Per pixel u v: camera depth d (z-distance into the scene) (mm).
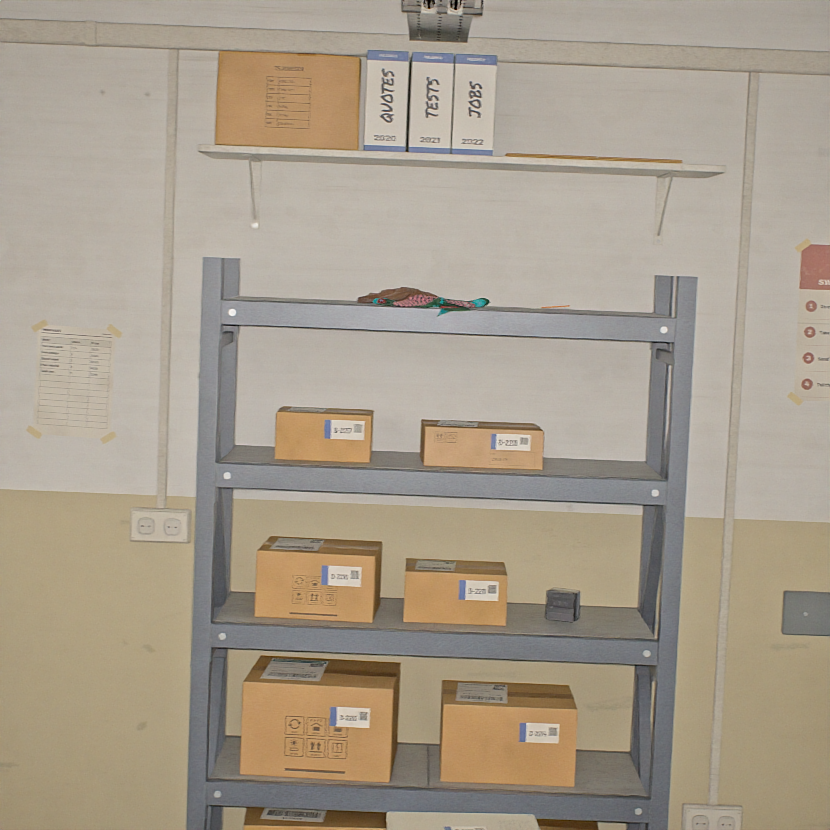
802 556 4676
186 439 4657
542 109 4575
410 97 4307
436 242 4607
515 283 4615
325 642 4250
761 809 4738
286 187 4596
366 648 4251
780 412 4642
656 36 4557
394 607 4532
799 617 4671
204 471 4211
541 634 4698
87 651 4708
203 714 4264
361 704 4315
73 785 4741
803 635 4695
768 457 4653
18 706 4723
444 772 4355
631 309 4620
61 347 4635
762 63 4524
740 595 4686
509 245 4607
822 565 4678
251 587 4691
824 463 4654
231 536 4656
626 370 4634
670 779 4272
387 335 4629
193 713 4263
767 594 4685
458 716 4342
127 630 4703
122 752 4733
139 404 4649
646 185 4591
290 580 4328
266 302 4178
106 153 4591
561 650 4249
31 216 4606
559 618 4420
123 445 4659
